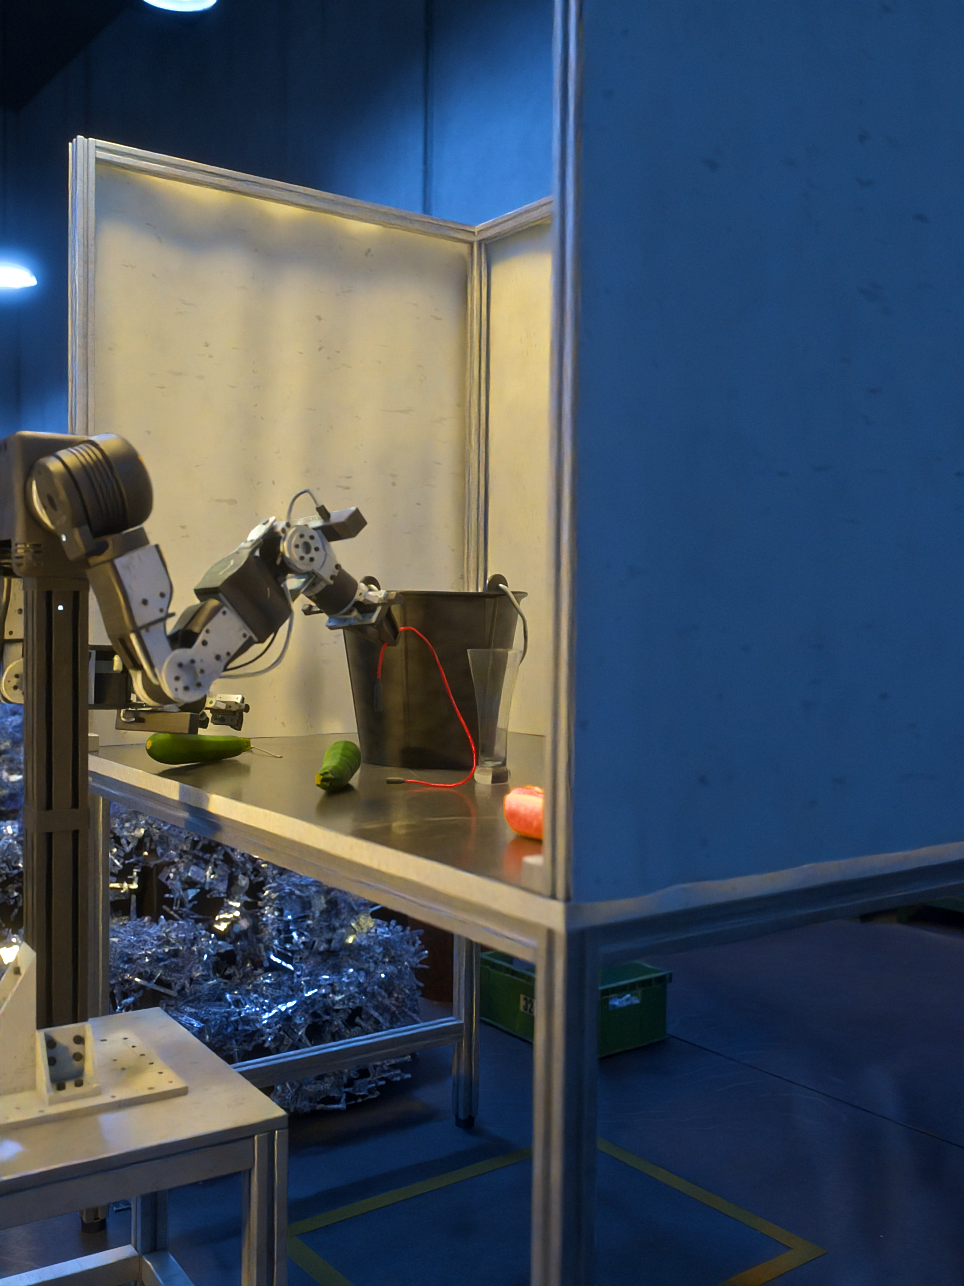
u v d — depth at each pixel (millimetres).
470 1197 2232
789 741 1170
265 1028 2534
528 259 2416
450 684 1866
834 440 1194
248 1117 1411
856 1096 2721
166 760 1846
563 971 1051
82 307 2043
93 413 2059
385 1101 2661
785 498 1151
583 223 1009
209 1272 1970
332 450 2372
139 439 2146
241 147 9150
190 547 2207
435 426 2500
